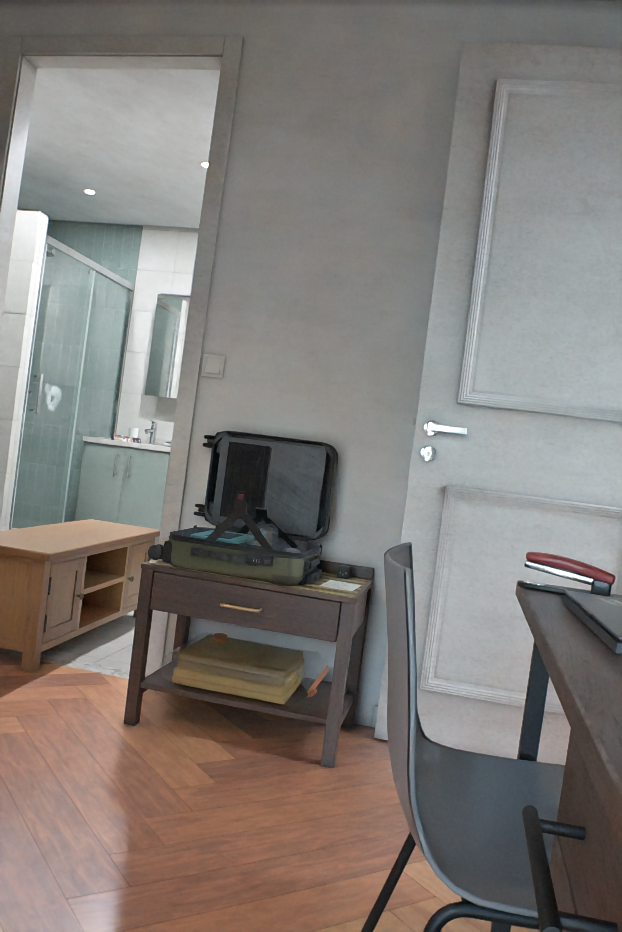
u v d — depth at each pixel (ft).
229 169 9.374
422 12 8.925
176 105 11.589
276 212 9.250
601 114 8.107
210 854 5.663
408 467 8.906
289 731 8.470
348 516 9.038
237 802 6.580
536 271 8.229
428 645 8.370
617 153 8.071
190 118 12.008
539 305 8.219
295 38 9.227
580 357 8.130
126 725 8.011
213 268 9.399
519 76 8.293
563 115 8.185
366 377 9.013
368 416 9.004
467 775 3.880
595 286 8.106
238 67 9.321
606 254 8.086
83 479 17.158
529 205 8.249
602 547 8.066
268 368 9.248
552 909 1.444
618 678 2.304
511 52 8.312
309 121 9.181
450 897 5.471
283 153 9.241
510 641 8.242
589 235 8.123
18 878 5.008
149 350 18.525
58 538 10.480
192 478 9.422
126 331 18.575
